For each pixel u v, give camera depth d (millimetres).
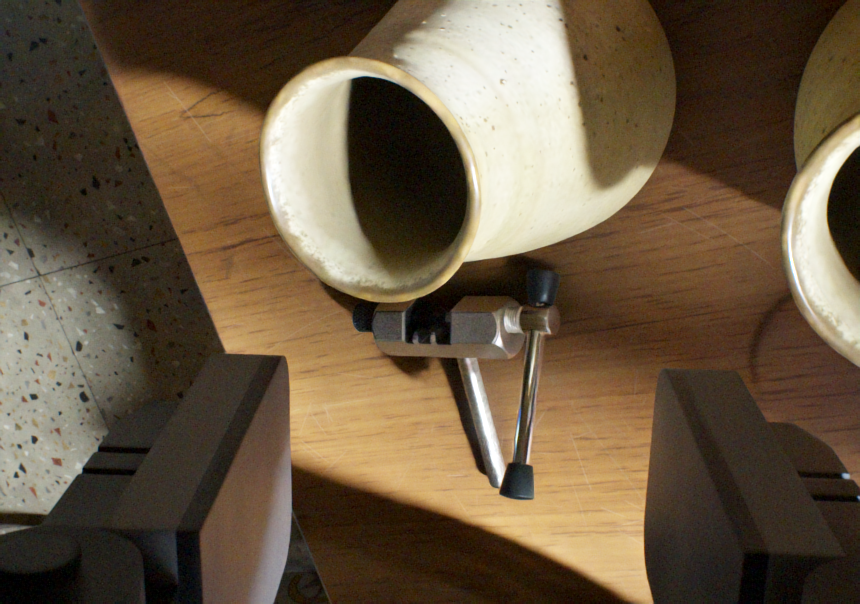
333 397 466
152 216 1512
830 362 361
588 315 396
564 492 430
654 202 368
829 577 70
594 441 414
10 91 1545
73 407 1742
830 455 99
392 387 449
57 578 67
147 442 98
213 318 480
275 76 418
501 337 389
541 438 425
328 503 490
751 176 350
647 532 113
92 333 1656
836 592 69
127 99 456
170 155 457
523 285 403
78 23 1443
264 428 99
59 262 1631
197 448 88
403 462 461
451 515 460
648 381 394
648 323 386
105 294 1612
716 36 339
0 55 1528
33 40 1490
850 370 359
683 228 367
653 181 366
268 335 469
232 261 463
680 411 98
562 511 433
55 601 66
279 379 107
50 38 1475
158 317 1580
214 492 81
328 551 502
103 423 1723
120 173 1509
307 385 470
